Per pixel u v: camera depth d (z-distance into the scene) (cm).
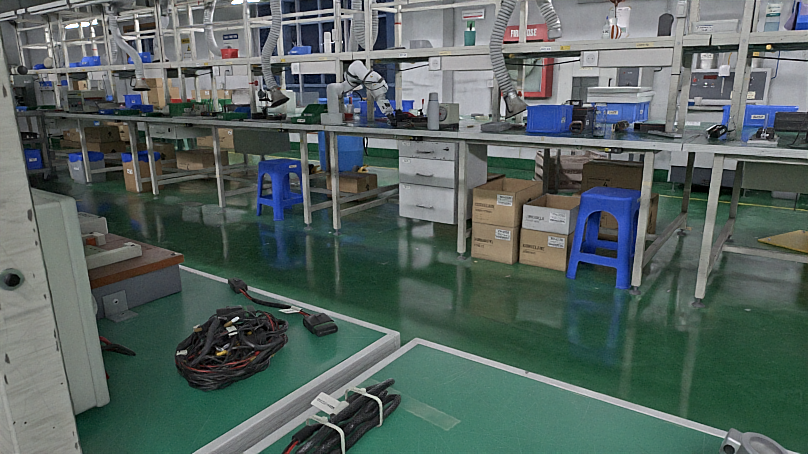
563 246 319.7
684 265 331.2
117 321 70.1
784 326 248.3
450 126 351.2
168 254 79.0
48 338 36.4
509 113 338.5
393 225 431.3
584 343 235.1
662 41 292.3
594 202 297.4
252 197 543.1
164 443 46.4
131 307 74.3
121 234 415.0
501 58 334.1
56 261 45.0
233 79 969.7
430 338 241.6
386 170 696.9
